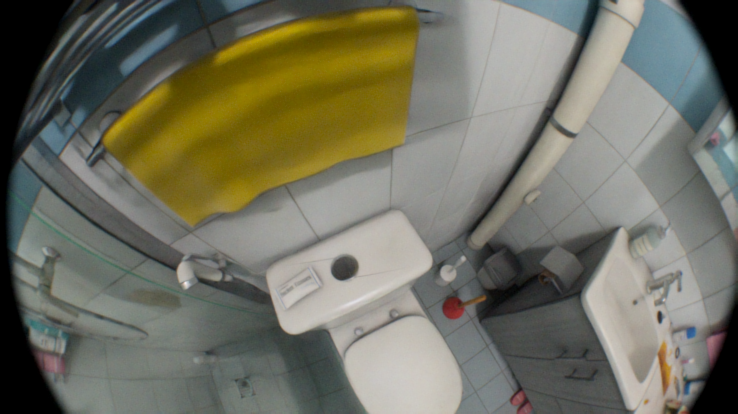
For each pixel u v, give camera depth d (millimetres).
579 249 636
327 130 207
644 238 302
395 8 132
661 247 265
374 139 246
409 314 745
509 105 418
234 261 403
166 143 122
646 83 183
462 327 1037
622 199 399
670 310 203
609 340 253
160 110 98
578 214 605
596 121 404
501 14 204
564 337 415
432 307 1112
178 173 150
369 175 404
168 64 105
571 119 416
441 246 1256
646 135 251
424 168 474
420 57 240
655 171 254
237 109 141
